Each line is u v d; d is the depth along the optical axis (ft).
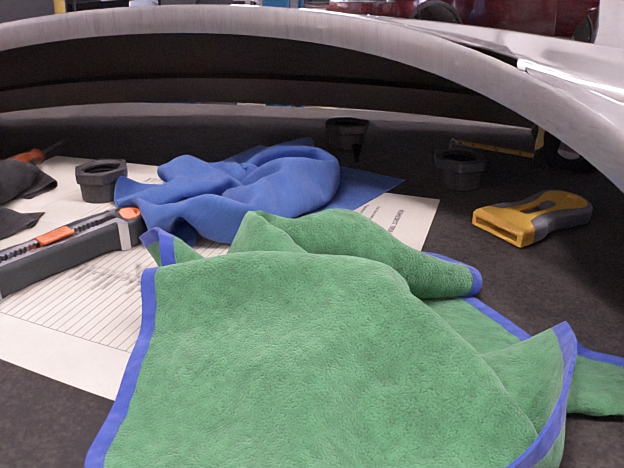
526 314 0.983
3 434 0.695
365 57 2.185
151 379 0.780
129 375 0.791
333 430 0.673
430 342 0.736
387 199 1.506
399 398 0.708
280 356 0.746
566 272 1.126
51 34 1.506
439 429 0.672
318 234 0.971
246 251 0.940
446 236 1.292
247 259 0.866
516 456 0.627
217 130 2.207
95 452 0.671
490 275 1.119
